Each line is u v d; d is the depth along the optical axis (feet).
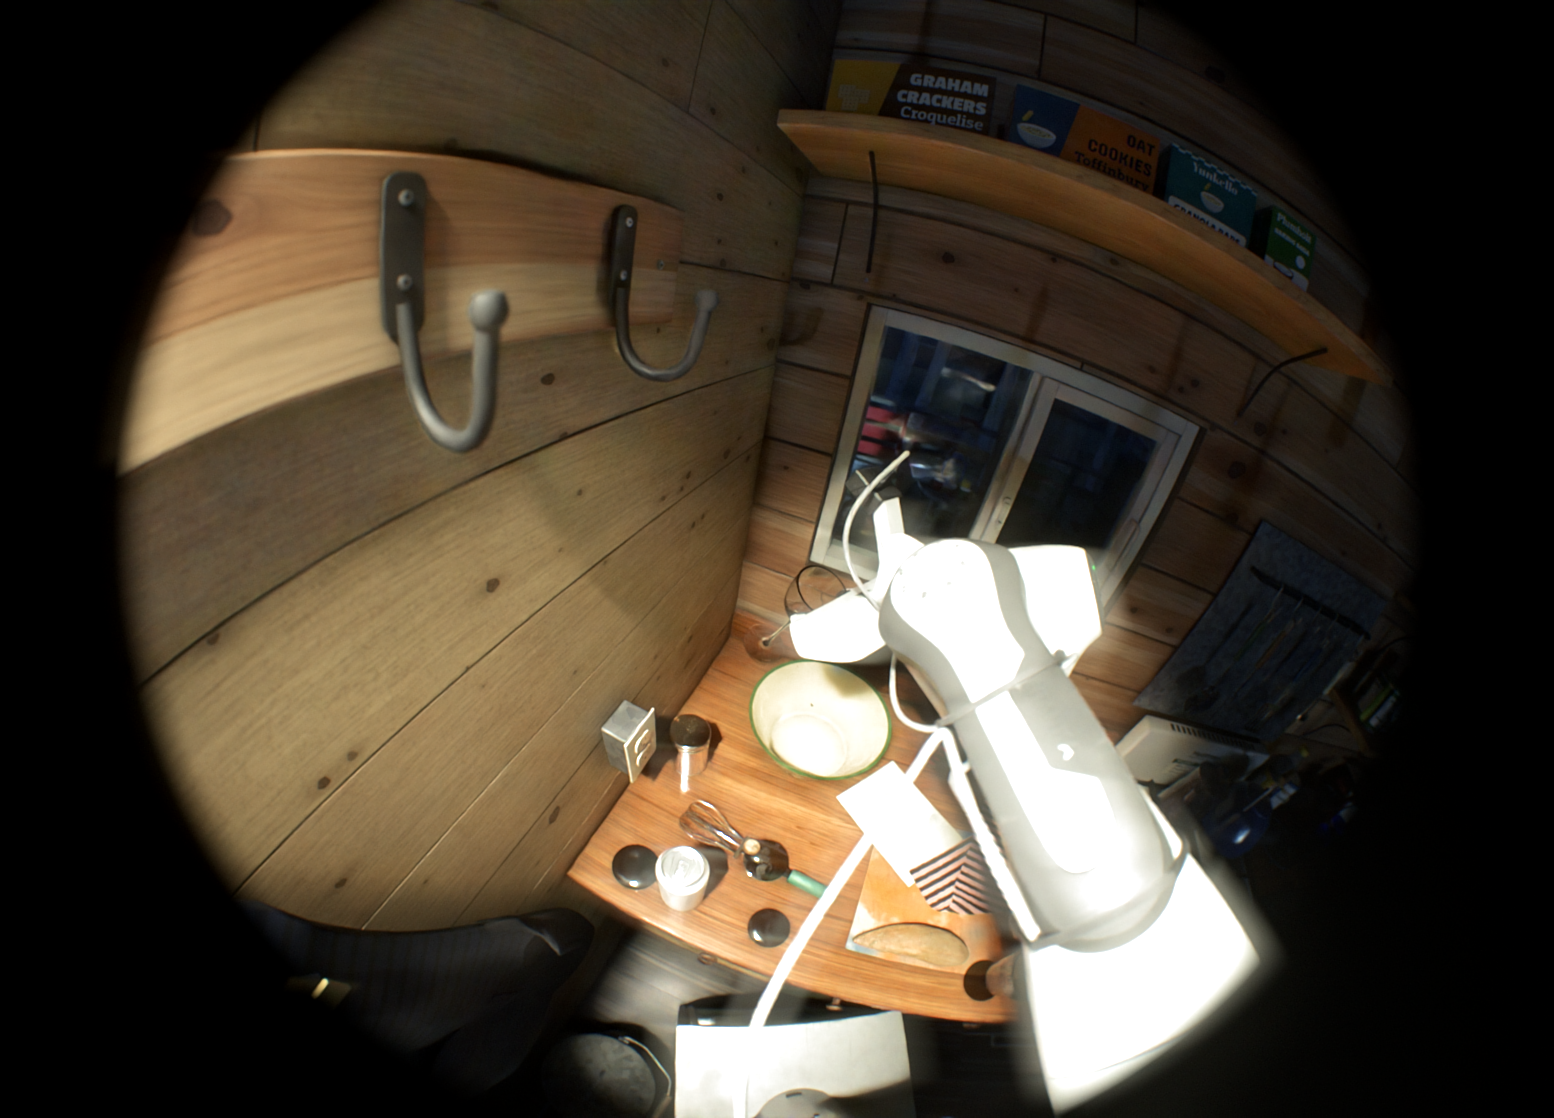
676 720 2.157
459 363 0.632
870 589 1.552
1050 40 0.957
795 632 1.363
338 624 0.507
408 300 0.434
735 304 1.586
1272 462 1.372
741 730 2.539
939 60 1.227
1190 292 1.289
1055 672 0.545
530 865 1.266
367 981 0.287
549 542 1.048
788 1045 1.233
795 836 1.977
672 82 0.737
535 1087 1.346
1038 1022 0.272
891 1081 1.019
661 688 2.190
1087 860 0.336
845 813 2.128
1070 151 1.006
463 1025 0.520
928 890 1.722
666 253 0.977
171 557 0.208
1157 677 2.121
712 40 0.747
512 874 1.148
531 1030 1.027
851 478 1.395
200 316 0.168
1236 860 1.487
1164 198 0.950
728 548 2.550
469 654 0.851
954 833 2.031
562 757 1.371
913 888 1.738
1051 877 0.349
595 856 1.679
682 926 1.466
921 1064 1.979
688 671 2.556
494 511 0.834
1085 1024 0.210
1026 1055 1.838
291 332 0.294
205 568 0.263
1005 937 1.444
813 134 1.192
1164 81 0.811
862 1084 1.016
